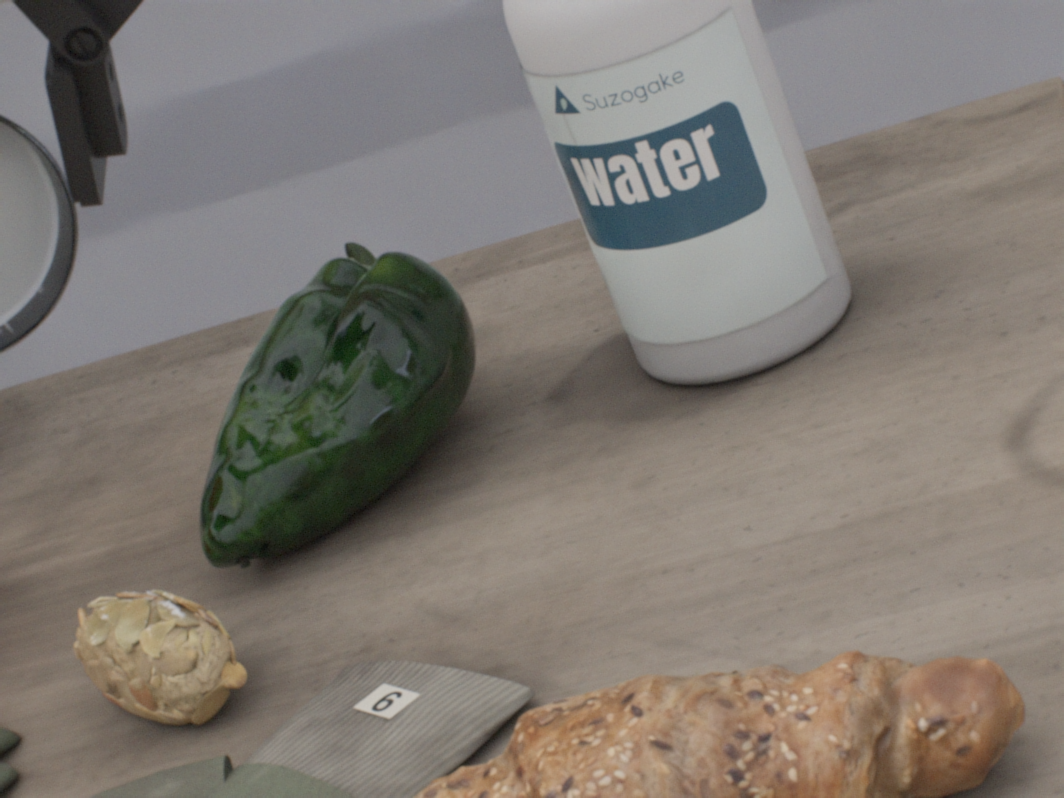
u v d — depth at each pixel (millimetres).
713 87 800
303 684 766
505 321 948
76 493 951
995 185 899
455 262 1017
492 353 927
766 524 750
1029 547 690
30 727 804
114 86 689
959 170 921
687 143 803
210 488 828
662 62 793
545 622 747
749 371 834
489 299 972
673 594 735
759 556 736
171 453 952
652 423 833
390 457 834
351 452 822
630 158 806
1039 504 707
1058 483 713
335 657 773
